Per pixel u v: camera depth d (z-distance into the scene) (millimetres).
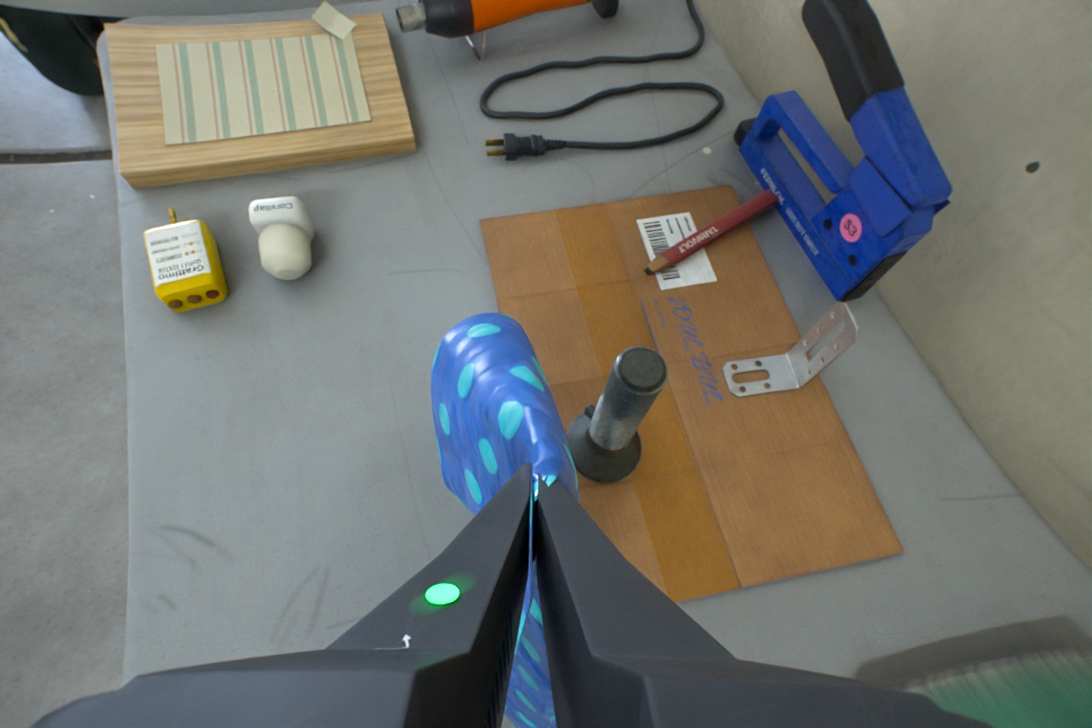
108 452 1160
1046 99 436
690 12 660
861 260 475
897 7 516
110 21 1428
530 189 548
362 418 441
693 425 450
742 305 501
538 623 176
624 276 507
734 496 428
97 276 1325
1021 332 478
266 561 395
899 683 384
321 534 404
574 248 517
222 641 373
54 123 1496
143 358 452
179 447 424
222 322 469
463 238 519
